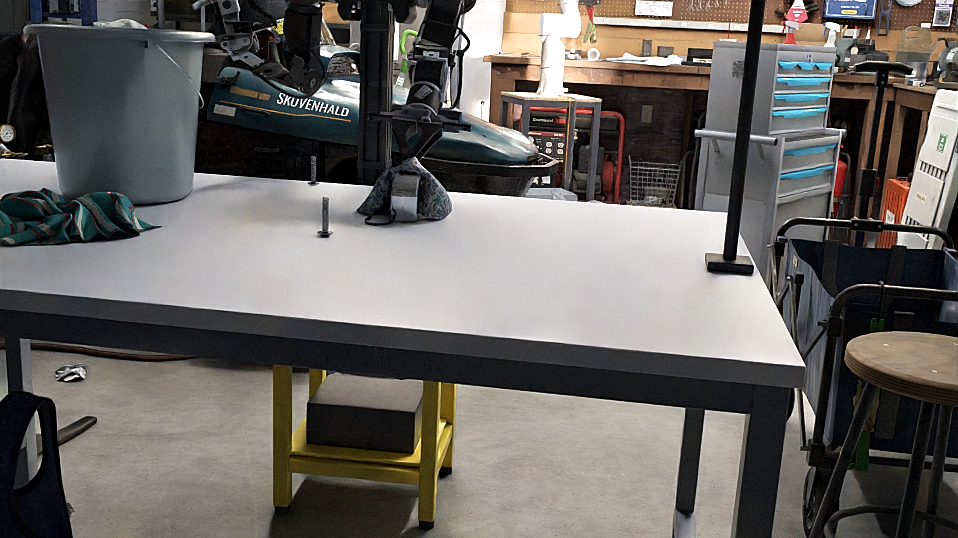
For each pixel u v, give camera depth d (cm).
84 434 257.2
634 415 289.2
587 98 512.0
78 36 143.0
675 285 121.4
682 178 573.1
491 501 231.6
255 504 224.5
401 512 224.2
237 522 216.0
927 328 204.9
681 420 287.2
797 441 276.1
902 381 161.9
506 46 632.7
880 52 537.7
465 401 293.5
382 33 205.0
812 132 404.4
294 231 141.7
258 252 127.7
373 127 208.9
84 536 207.1
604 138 635.3
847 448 184.1
